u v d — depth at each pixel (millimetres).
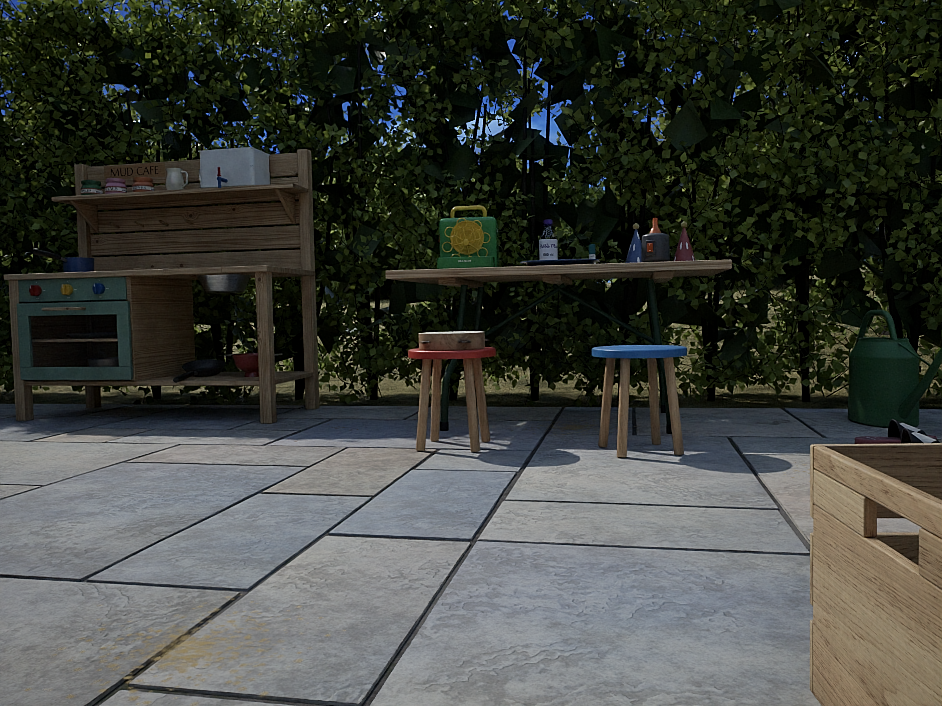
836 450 769
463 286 2586
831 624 731
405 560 1235
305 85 3534
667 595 1060
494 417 2833
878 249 3241
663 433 2404
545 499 1605
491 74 3510
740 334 3257
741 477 1772
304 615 1018
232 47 3847
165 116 3735
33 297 2960
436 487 1735
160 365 3053
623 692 797
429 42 3758
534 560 1218
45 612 1046
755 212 3127
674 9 2977
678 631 943
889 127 3116
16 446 2416
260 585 1134
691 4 2982
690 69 3071
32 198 3679
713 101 3126
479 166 3390
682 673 836
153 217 3300
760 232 3197
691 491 1648
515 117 3362
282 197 3050
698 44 3123
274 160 3170
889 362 2405
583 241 3477
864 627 660
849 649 691
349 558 1250
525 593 1078
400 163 3357
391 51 3521
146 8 3520
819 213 3085
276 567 1218
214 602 1070
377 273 3516
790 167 3008
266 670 864
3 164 3723
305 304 3152
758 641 911
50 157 3650
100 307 2884
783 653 879
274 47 4046
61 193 3921
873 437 2126
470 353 2121
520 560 1220
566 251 3161
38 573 1209
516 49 3479
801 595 1051
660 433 2405
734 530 1360
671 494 1625
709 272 2535
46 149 3694
